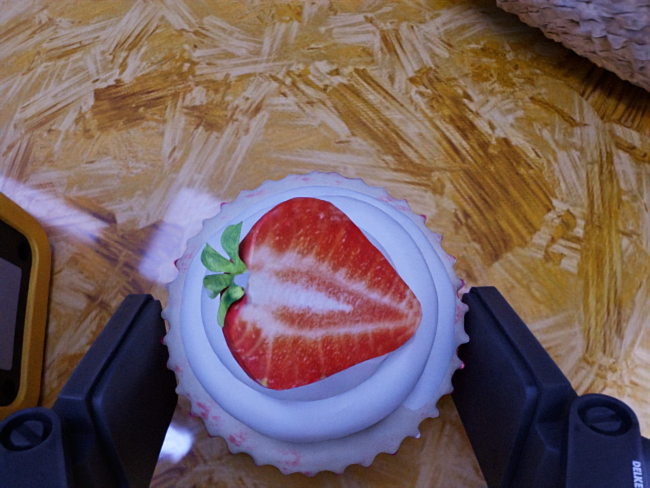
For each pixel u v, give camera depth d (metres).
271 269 0.063
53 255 0.146
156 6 0.184
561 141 0.156
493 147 0.156
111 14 0.184
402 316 0.077
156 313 0.099
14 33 0.186
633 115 0.161
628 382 0.128
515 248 0.143
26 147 0.161
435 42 0.172
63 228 0.149
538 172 0.152
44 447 0.057
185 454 0.125
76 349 0.135
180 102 0.165
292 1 0.181
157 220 0.149
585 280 0.139
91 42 0.179
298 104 0.163
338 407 0.078
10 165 0.159
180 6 0.183
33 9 0.191
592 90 0.164
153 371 0.094
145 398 0.088
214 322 0.079
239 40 0.174
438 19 0.176
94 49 0.177
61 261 0.145
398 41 0.172
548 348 0.133
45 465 0.054
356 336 0.071
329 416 0.078
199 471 0.123
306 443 0.088
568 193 0.149
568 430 0.062
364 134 0.158
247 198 0.107
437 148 0.156
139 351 0.087
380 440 0.089
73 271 0.144
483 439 0.089
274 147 0.157
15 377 0.119
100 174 0.156
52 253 0.146
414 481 0.121
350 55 0.170
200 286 0.089
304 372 0.066
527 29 0.175
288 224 0.064
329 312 0.068
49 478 0.052
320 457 0.087
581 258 0.142
